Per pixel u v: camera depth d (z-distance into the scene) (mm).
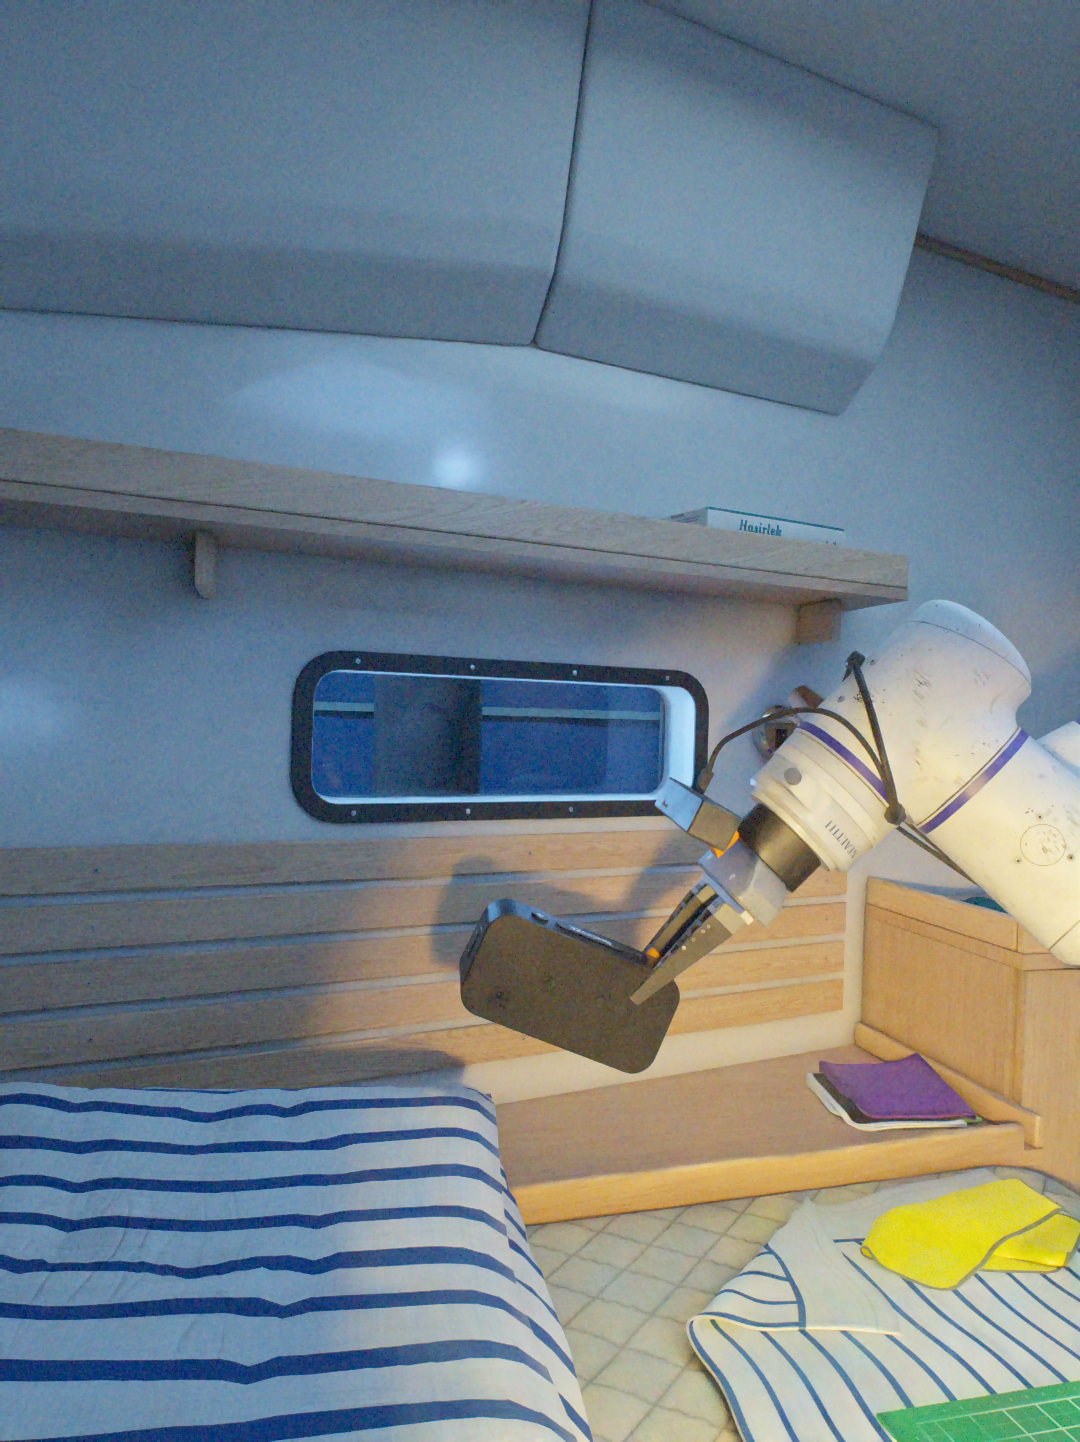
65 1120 663
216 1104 718
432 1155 644
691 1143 1161
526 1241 672
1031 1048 1235
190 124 939
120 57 894
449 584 1229
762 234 1250
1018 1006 1243
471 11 1010
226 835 1110
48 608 1024
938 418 1619
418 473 1208
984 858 716
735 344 1335
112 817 1055
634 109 1123
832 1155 1069
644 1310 811
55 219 931
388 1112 703
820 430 1502
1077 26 1095
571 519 1134
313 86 973
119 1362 413
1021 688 732
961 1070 1323
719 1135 1185
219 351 1099
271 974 1127
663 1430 667
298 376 1140
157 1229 544
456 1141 664
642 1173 1005
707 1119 1233
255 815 1124
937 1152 1109
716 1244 917
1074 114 1254
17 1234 521
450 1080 1238
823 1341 761
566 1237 919
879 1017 1505
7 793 1009
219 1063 1102
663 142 1152
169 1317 449
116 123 912
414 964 1206
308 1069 1148
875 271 1340
